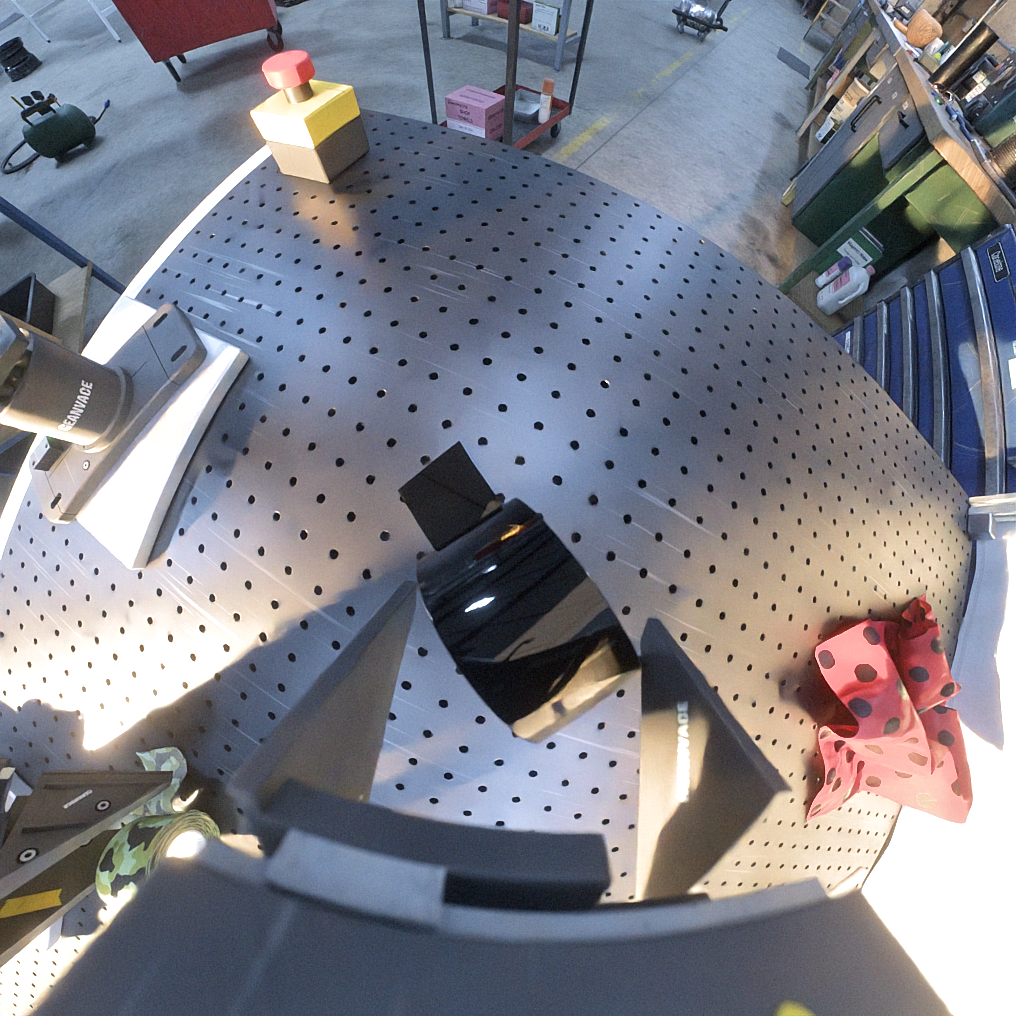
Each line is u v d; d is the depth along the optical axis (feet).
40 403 0.288
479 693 0.271
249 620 0.519
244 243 0.573
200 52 3.485
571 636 0.284
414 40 4.142
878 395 0.780
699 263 0.715
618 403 0.638
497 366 0.616
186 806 0.448
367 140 0.605
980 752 0.567
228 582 0.519
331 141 0.528
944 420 1.291
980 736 0.587
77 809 0.263
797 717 0.639
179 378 0.476
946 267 1.441
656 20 5.554
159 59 2.786
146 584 0.488
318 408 0.569
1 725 0.375
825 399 0.731
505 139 3.093
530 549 0.315
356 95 3.783
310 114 0.443
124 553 0.448
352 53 3.911
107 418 0.406
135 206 3.082
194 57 3.454
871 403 0.768
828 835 0.629
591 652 0.288
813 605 0.666
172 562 0.502
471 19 4.459
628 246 0.689
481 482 0.593
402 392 0.591
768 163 4.951
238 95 3.498
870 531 0.717
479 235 0.642
